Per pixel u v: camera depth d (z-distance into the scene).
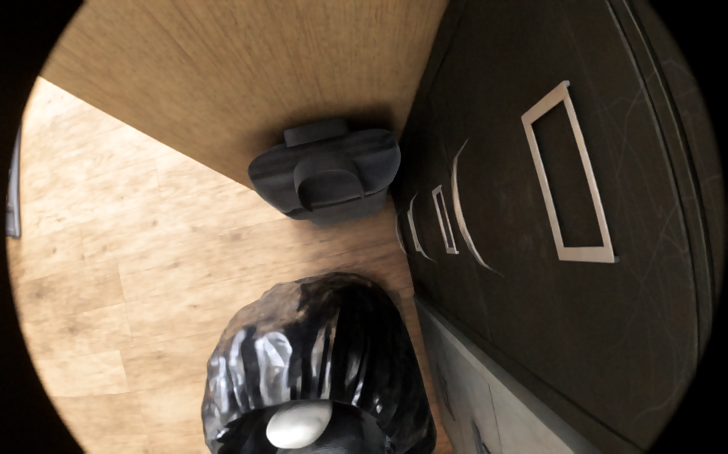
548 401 0.269
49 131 1.101
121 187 1.086
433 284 0.711
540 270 0.248
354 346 0.512
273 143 0.560
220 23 0.256
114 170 1.091
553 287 0.233
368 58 0.369
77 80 0.260
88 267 1.064
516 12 0.195
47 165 1.091
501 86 0.242
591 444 0.217
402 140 0.682
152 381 1.038
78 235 1.072
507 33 0.212
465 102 0.318
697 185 0.107
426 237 0.671
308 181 0.496
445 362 0.724
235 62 0.316
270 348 0.502
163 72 0.297
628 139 0.137
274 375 0.464
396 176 0.892
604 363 0.186
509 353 0.349
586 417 0.210
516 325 0.316
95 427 1.020
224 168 0.624
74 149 1.096
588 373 0.205
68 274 1.061
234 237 1.077
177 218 1.080
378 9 0.288
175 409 1.032
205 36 0.266
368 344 0.526
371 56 0.366
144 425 1.025
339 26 0.301
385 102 0.501
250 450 0.574
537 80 0.195
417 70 0.422
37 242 1.068
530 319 0.282
